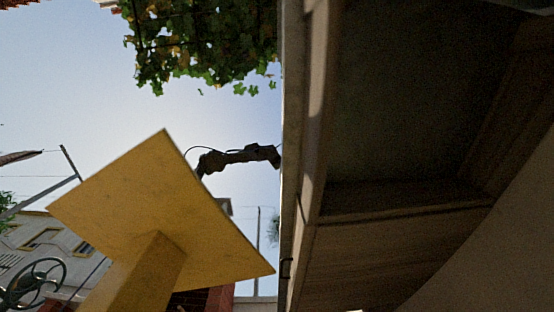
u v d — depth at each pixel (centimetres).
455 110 31.4
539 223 25.3
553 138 23.5
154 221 30.4
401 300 53.3
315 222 30.0
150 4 123.4
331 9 15.5
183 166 24.8
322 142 22.8
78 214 29.7
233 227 31.1
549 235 23.7
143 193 27.1
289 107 31.2
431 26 24.1
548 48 20.2
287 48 26.3
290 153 35.5
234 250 34.7
